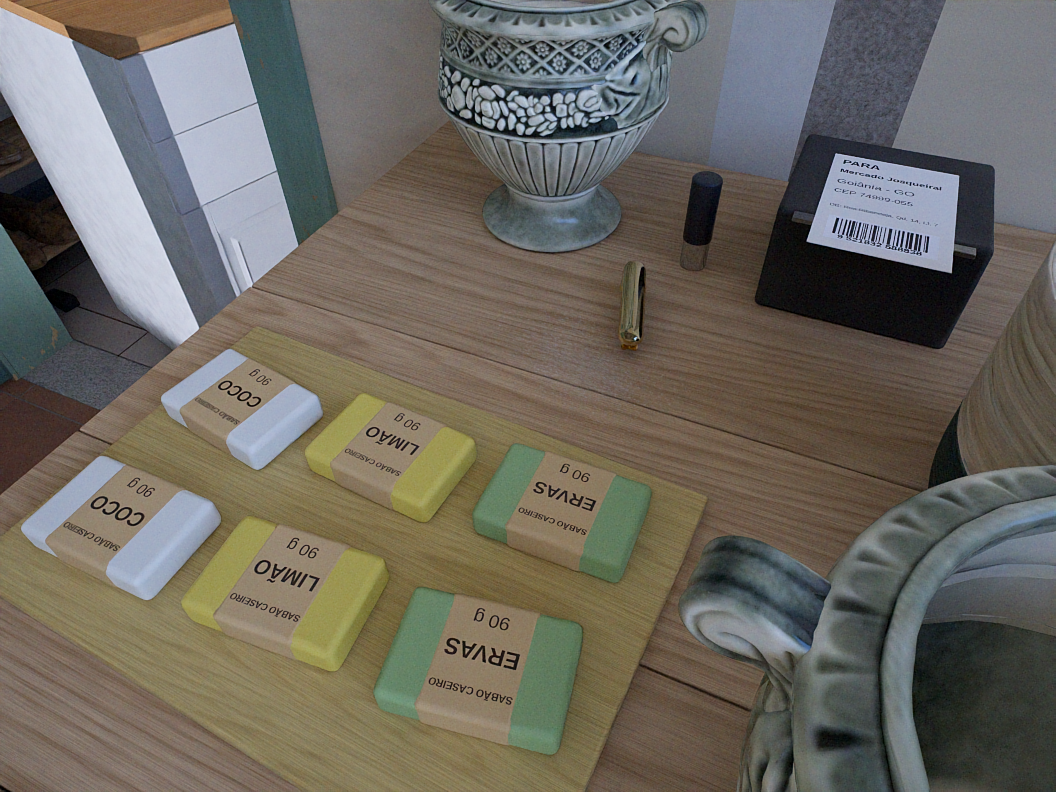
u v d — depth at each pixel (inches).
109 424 16.36
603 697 11.45
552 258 20.77
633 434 15.99
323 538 12.76
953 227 16.30
